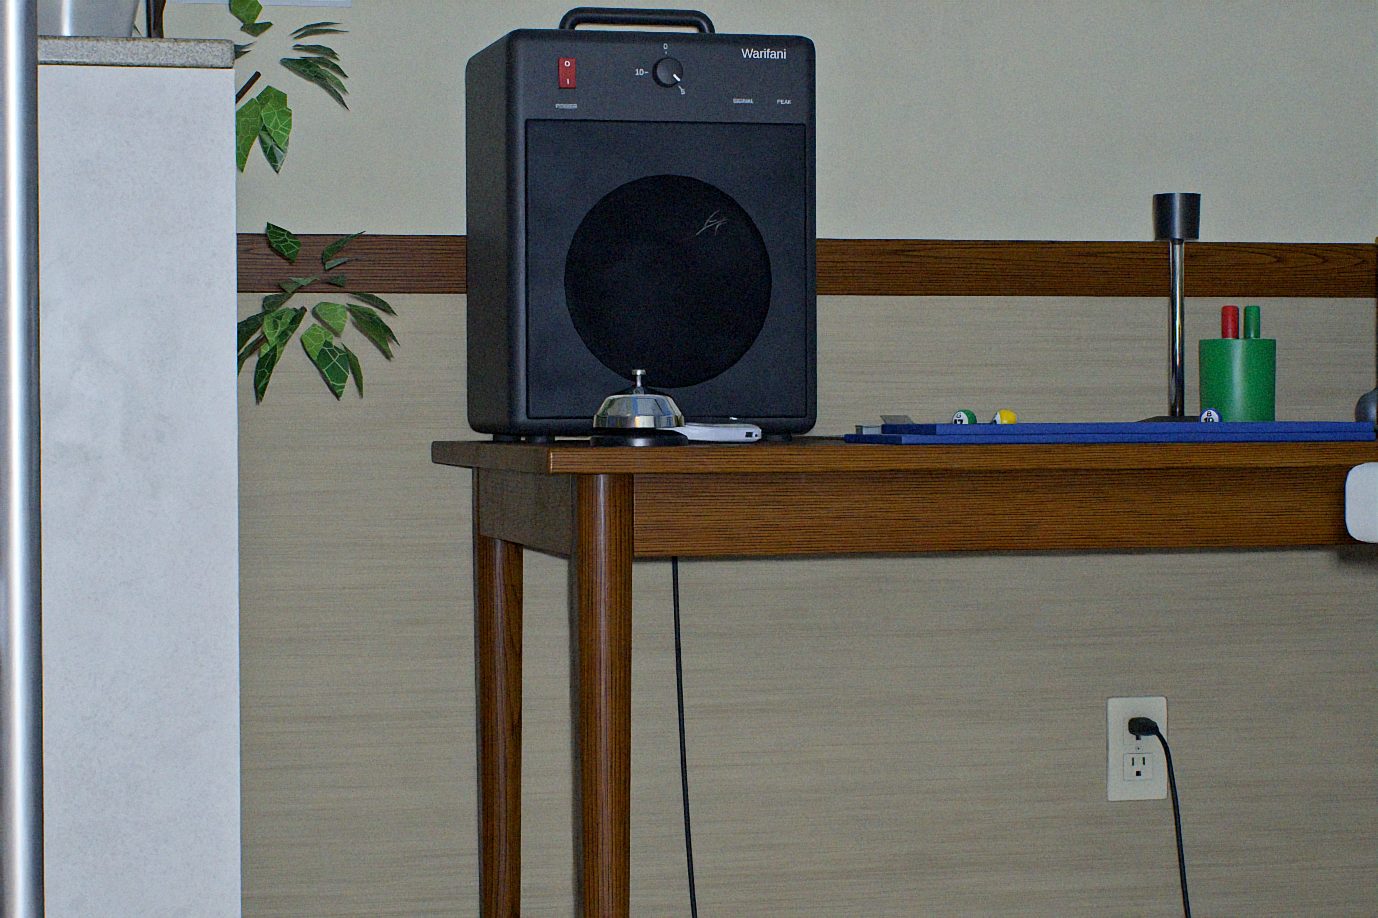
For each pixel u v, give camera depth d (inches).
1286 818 133.96
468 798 125.32
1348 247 134.00
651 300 113.35
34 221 41.54
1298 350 133.77
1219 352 126.22
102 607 80.60
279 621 123.38
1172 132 132.22
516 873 120.70
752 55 114.49
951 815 130.29
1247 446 105.54
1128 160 131.75
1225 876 133.32
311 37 123.34
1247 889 133.57
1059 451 103.91
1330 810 134.45
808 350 115.21
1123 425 105.58
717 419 107.94
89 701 80.56
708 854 127.77
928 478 104.26
